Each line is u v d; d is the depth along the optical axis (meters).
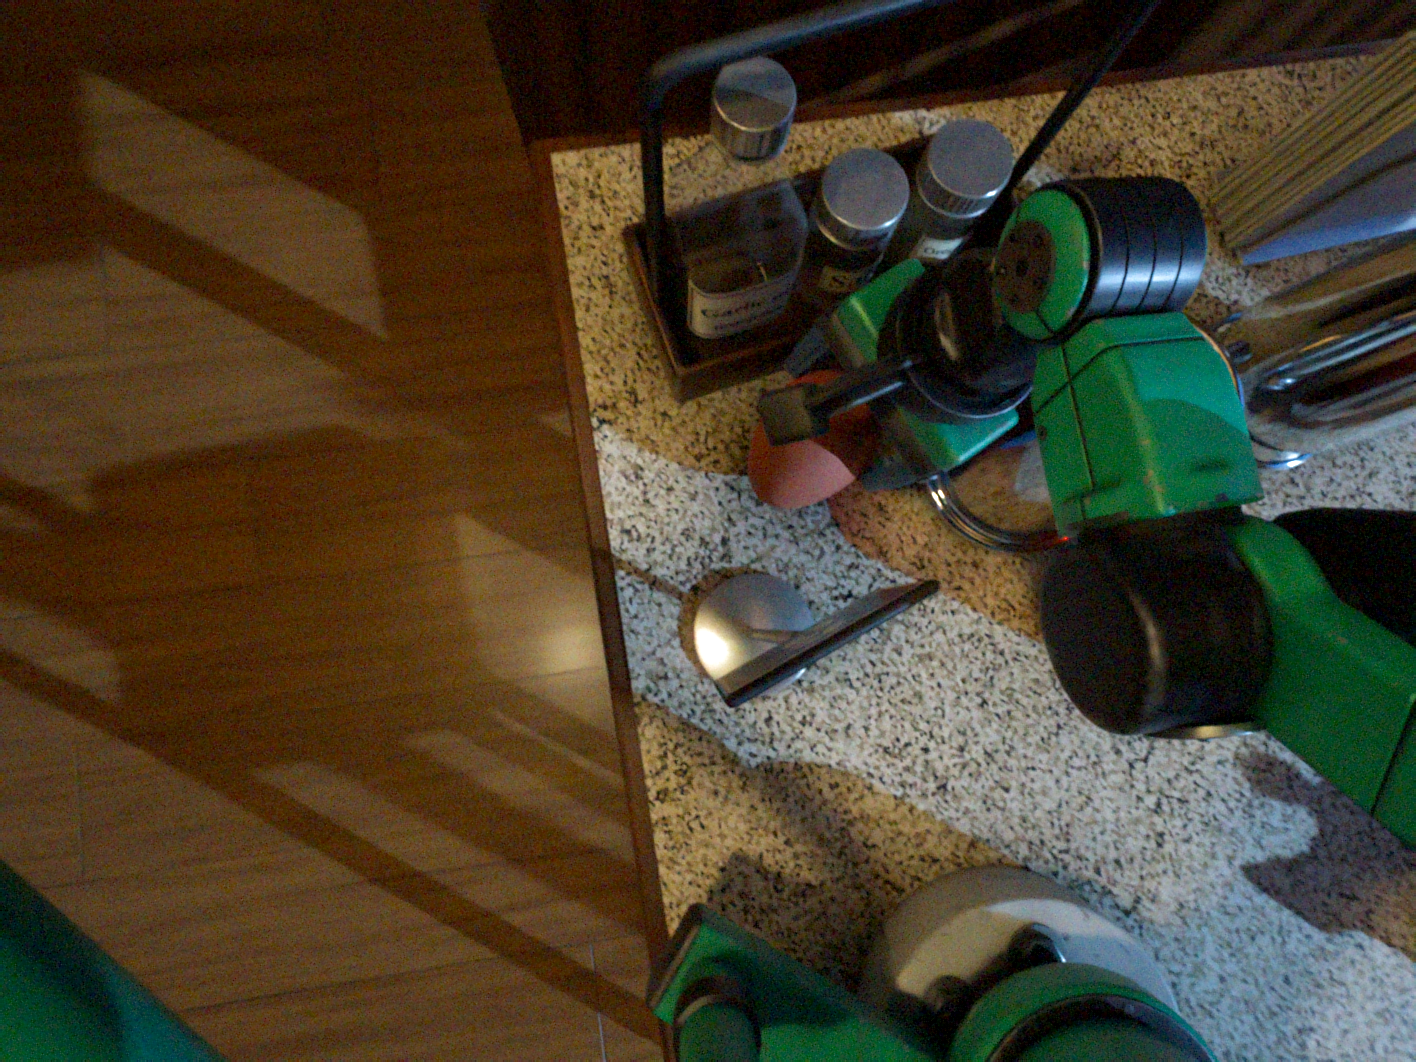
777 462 0.367
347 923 1.070
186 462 1.136
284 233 1.184
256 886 1.070
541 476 1.156
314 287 1.176
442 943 1.072
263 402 1.151
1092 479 0.197
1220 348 0.302
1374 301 0.318
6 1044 0.094
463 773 1.100
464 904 1.079
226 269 1.173
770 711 0.401
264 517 1.131
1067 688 0.208
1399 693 0.146
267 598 1.117
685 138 0.437
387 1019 1.057
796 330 0.381
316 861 1.078
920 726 0.403
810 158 0.439
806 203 0.412
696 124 0.440
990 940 0.347
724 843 0.392
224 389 1.151
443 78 1.225
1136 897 0.398
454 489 1.148
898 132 0.443
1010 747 0.404
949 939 0.346
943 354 0.249
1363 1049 0.393
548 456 1.160
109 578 1.111
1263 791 0.407
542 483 1.155
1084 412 0.197
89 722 1.086
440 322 1.178
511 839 1.092
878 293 0.287
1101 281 0.187
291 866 1.075
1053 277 0.193
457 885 1.082
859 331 0.291
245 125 1.201
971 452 0.291
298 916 1.068
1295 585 0.173
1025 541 0.405
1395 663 0.150
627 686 0.400
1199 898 0.399
